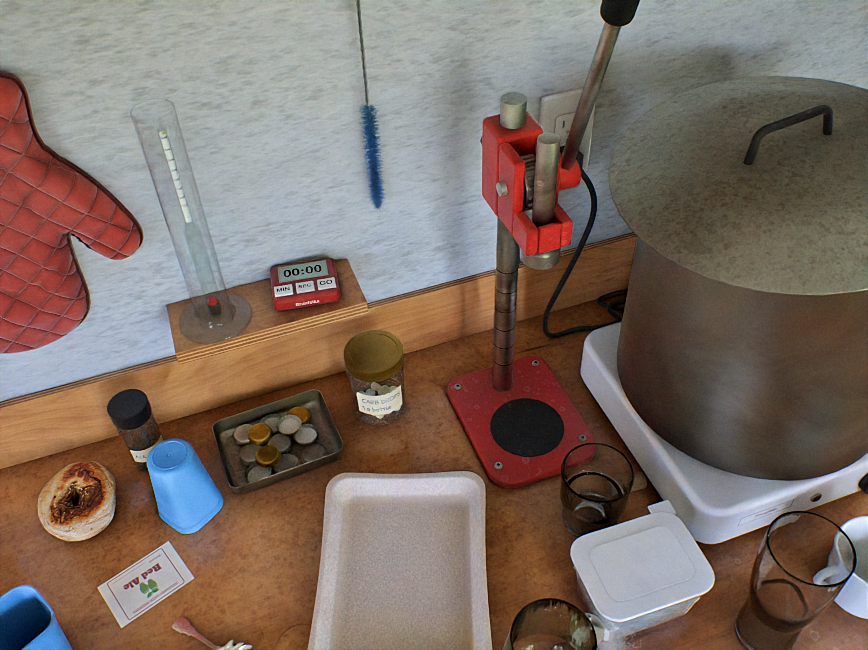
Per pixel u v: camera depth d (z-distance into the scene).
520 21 0.850
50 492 0.926
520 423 0.999
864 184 0.670
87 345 0.931
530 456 0.965
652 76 0.957
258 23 0.757
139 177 0.818
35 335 0.865
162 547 0.909
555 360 1.091
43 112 0.743
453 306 1.080
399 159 0.911
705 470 0.865
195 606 0.858
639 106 0.980
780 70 1.021
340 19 0.782
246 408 1.050
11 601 0.775
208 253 0.906
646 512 0.920
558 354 1.099
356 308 0.921
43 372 0.935
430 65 0.847
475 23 0.834
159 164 0.816
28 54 0.706
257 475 0.969
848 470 0.864
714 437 0.821
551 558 0.884
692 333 0.762
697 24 0.930
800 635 0.814
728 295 0.707
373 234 0.969
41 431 0.976
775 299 0.681
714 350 0.753
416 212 0.969
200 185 0.847
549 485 0.950
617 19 0.616
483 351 1.107
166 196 0.842
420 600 0.853
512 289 0.919
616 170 0.761
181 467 0.867
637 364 0.870
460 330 1.116
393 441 1.004
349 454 0.992
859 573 0.848
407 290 1.048
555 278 1.113
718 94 0.797
